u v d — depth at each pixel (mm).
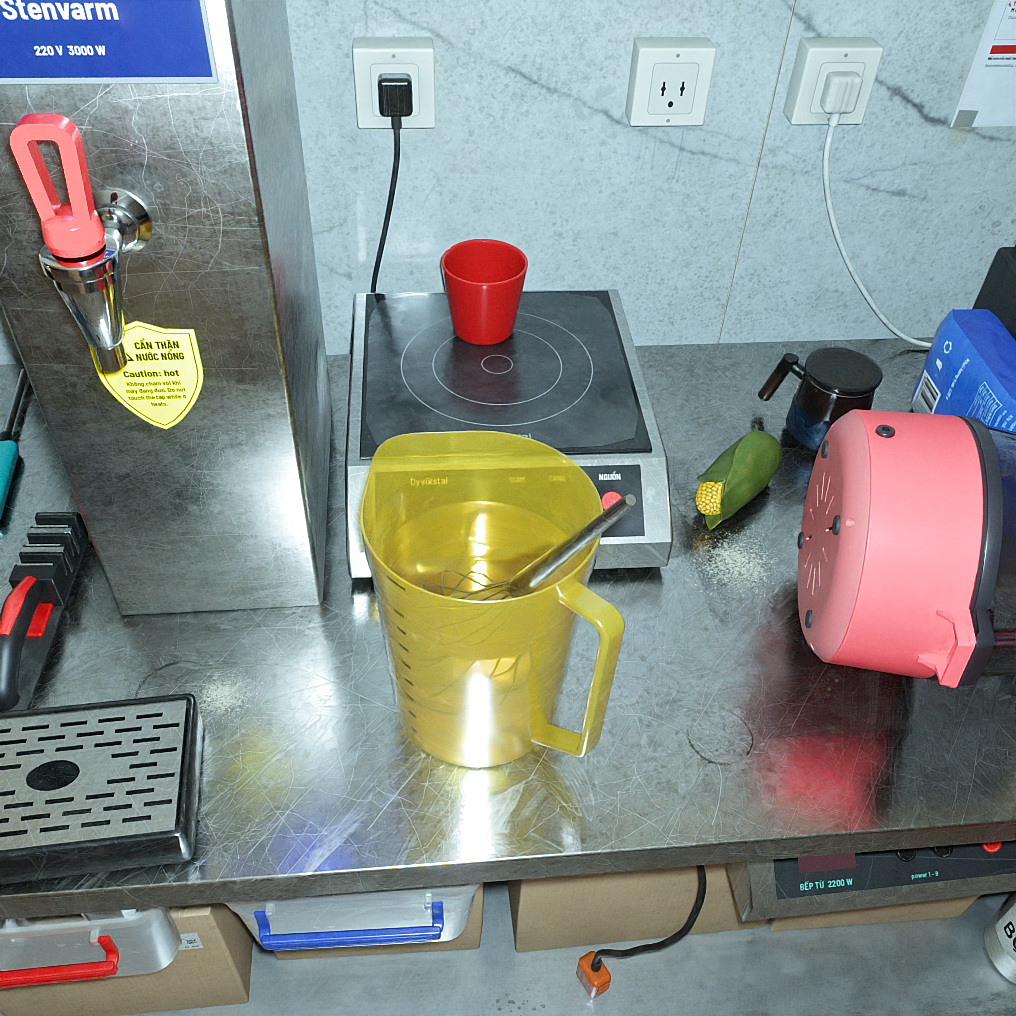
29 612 908
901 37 1083
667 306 1304
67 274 580
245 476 853
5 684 871
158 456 828
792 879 1011
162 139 640
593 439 1015
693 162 1163
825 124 1109
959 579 786
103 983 1203
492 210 1183
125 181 658
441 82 1070
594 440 1014
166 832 765
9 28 583
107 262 588
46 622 948
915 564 790
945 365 1134
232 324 744
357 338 1135
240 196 673
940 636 809
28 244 683
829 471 896
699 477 1064
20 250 685
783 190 1201
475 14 1024
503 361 1106
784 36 1070
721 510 1042
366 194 1153
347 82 1061
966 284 1325
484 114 1099
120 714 838
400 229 1189
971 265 1304
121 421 798
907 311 1347
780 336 1357
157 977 1207
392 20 1021
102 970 938
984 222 1259
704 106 1080
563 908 1267
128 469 835
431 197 1163
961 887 1034
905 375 1293
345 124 1092
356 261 1214
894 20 1069
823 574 870
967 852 1032
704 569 1036
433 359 1105
